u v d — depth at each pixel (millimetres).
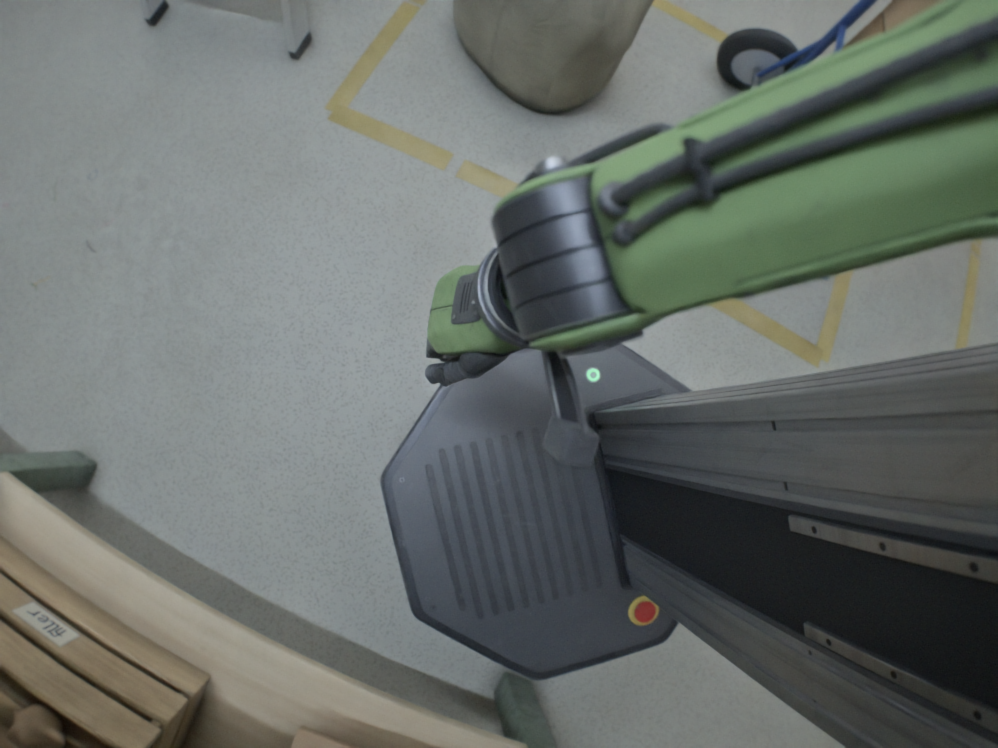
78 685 452
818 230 140
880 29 756
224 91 1028
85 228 953
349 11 1087
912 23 114
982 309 1191
